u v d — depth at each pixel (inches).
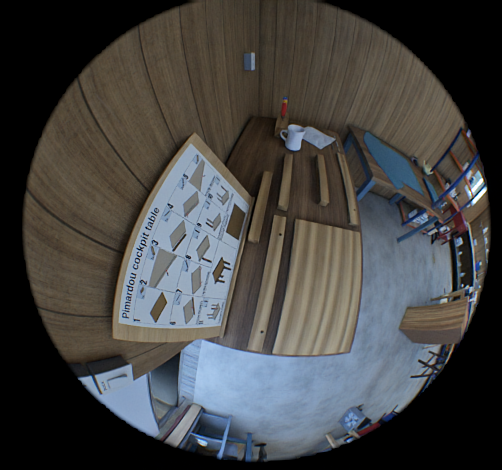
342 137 42.80
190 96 9.98
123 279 6.49
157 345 10.82
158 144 9.11
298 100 34.91
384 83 15.02
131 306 6.54
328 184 23.40
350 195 21.83
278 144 27.69
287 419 18.93
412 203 54.37
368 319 38.30
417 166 30.74
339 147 28.67
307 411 20.70
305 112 38.56
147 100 5.67
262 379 31.22
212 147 19.19
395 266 46.24
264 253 18.59
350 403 17.97
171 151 11.10
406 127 23.66
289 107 38.33
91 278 4.49
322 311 14.79
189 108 10.85
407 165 30.10
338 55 14.51
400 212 58.43
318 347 12.79
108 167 5.17
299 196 22.17
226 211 16.40
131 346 6.69
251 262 18.12
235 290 16.69
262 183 21.35
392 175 26.12
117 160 5.72
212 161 14.32
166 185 9.85
